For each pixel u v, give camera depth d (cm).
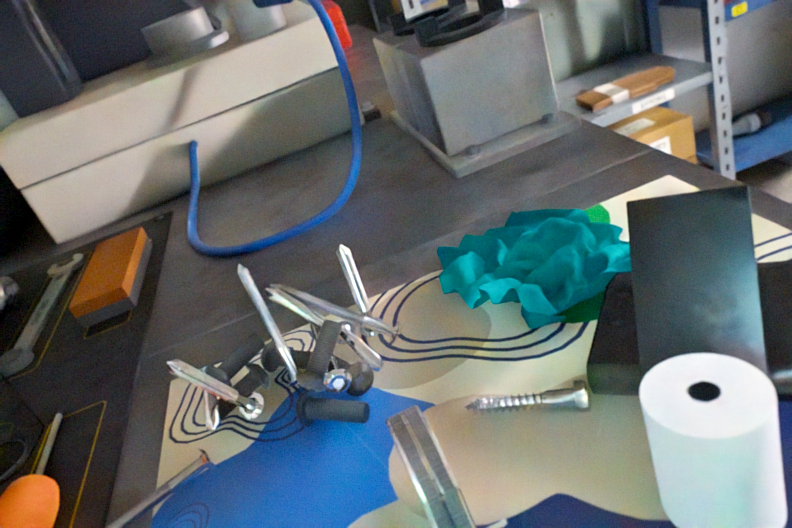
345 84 66.2
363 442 34.3
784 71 209.0
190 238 67.9
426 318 42.3
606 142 56.7
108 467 39.4
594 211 47.1
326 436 35.7
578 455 29.2
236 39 87.5
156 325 54.9
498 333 38.5
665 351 28.8
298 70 81.7
